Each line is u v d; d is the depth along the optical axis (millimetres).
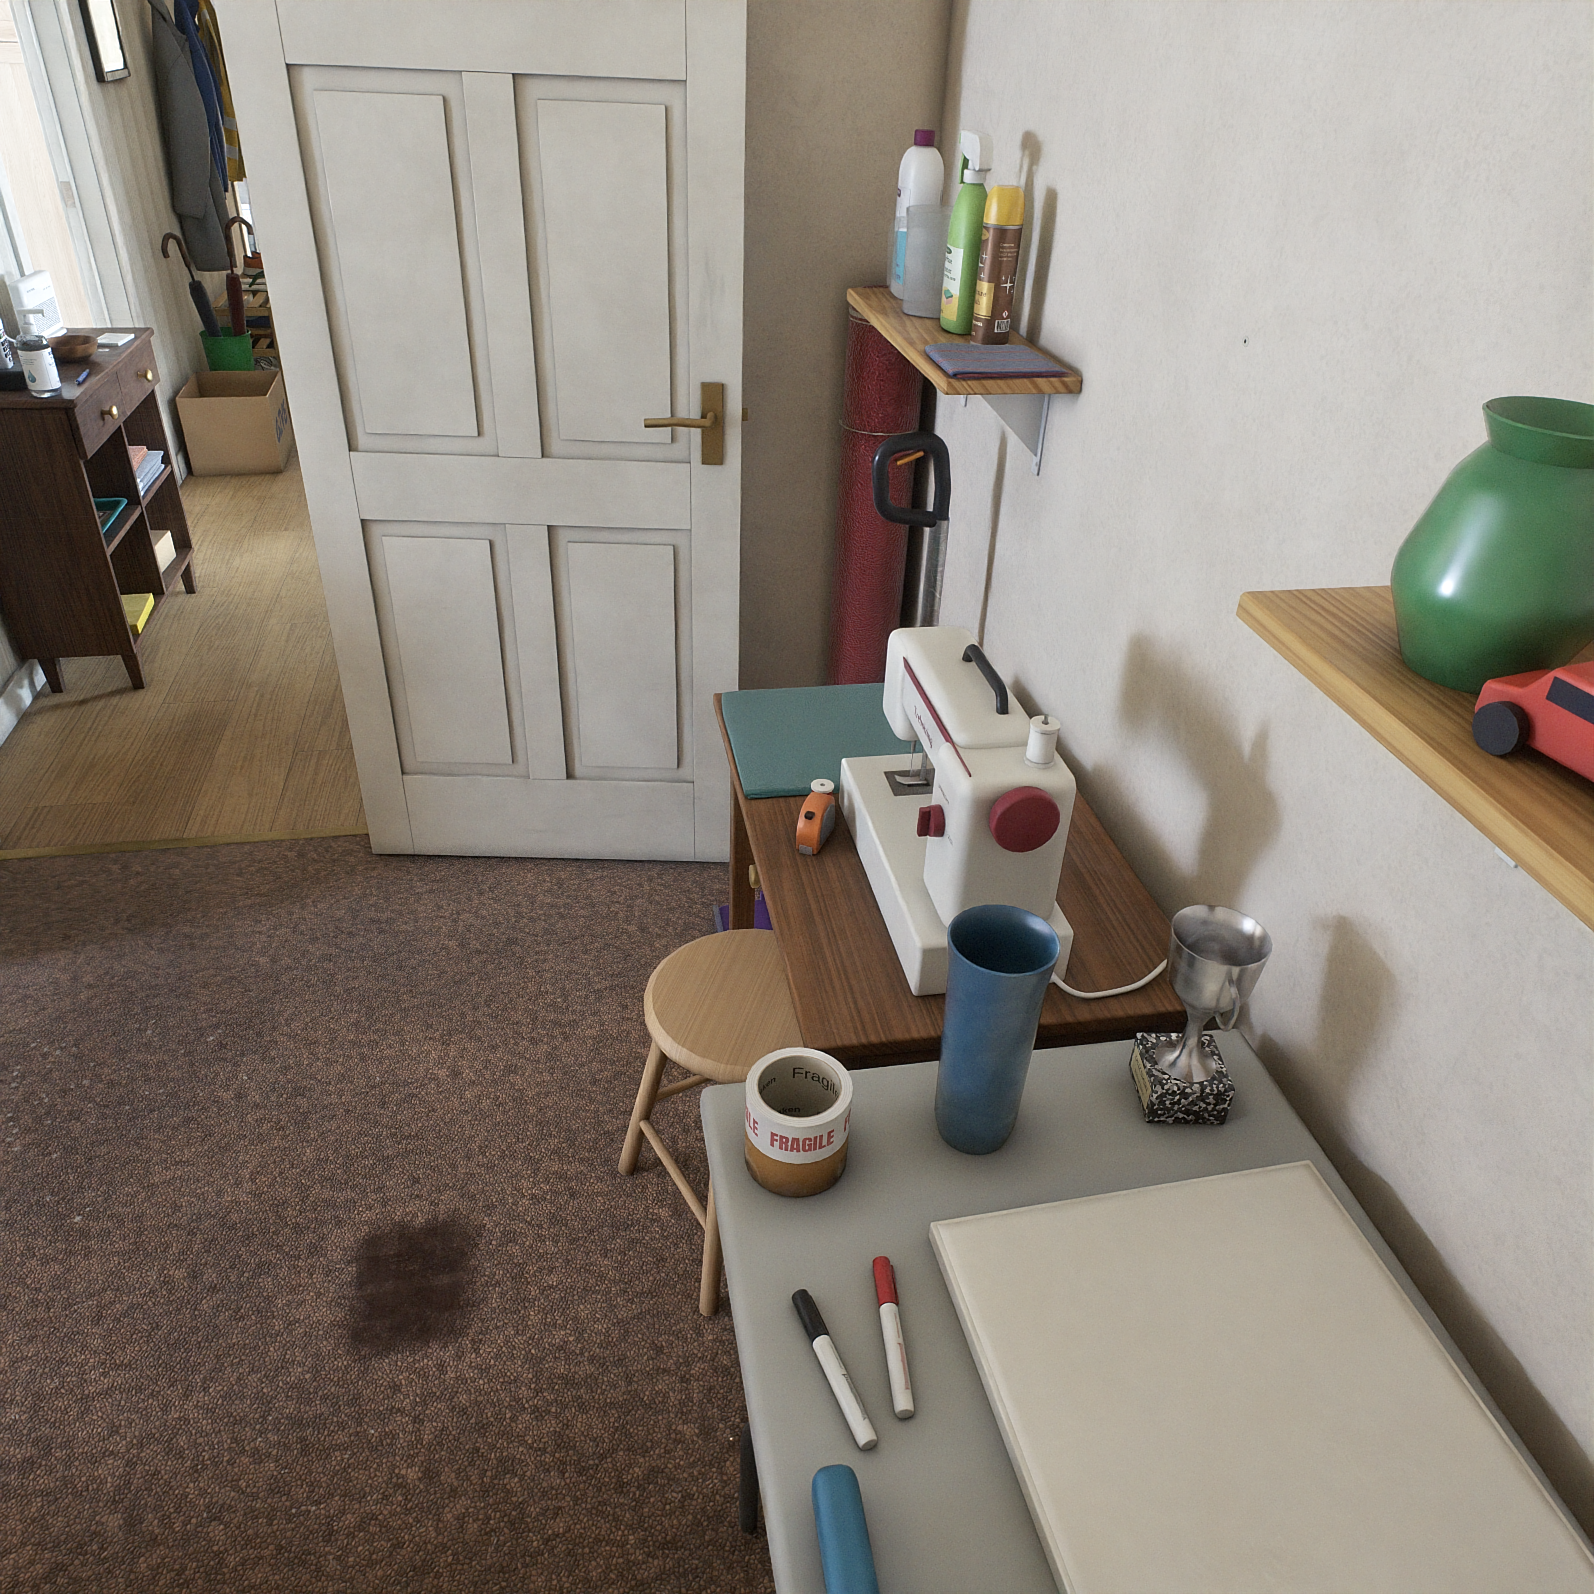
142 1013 2349
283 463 4966
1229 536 1367
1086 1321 1019
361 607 2459
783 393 2446
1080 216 1686
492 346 2188
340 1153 2087
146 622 3442
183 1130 2115
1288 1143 1215
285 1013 2363
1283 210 1225
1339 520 1172
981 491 2158
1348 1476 919
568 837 2770
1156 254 1485
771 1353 1006
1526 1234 997
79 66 4011
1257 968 1120
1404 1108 1138
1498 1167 1023
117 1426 1682
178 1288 1862
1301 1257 1080
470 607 2466
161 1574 1529
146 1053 2262
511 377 2218
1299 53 1182
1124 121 1541
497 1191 2033
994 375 1689
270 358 5637
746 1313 1037
